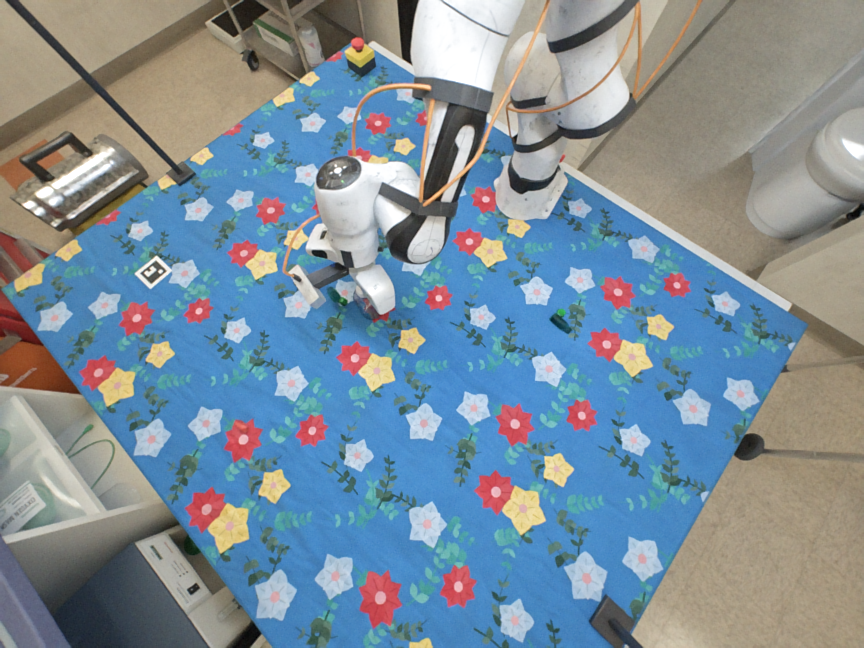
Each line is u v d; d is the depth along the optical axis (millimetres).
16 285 903
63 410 1080
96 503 849
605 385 799
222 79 2224
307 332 851
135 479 1080
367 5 1960
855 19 2327
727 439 758
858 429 1479
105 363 831
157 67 2266
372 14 1983
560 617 657
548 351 828
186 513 723
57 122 2115
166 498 733
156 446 767
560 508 717
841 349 1570
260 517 718
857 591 1293
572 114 623
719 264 902
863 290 1344
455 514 716
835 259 1329
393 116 1084
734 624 1264
